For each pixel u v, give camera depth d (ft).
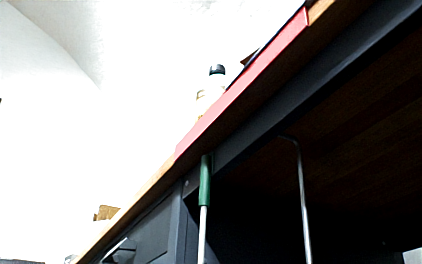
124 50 8.562
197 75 7.048
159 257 2.360
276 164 2.271
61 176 8.505
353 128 1.931
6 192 7.823
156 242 2.492
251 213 2.532
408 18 1.133
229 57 6.277
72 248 7.927
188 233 2.249
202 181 2.009
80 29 9.316
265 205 2.619
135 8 7.735
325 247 2.704
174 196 2.417
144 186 2.727
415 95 1.699
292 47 1.470
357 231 2.931
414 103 1.748
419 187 2.495
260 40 5.666
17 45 9.454
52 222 7.974
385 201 2.699
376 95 1.705
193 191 2.216
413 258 3.630
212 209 2.402
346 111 1.811
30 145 8.492
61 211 8.162
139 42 8.079
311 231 2.710
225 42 6.307
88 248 3.955
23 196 7.941
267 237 2.505
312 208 2.816
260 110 1.766
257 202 2.598
